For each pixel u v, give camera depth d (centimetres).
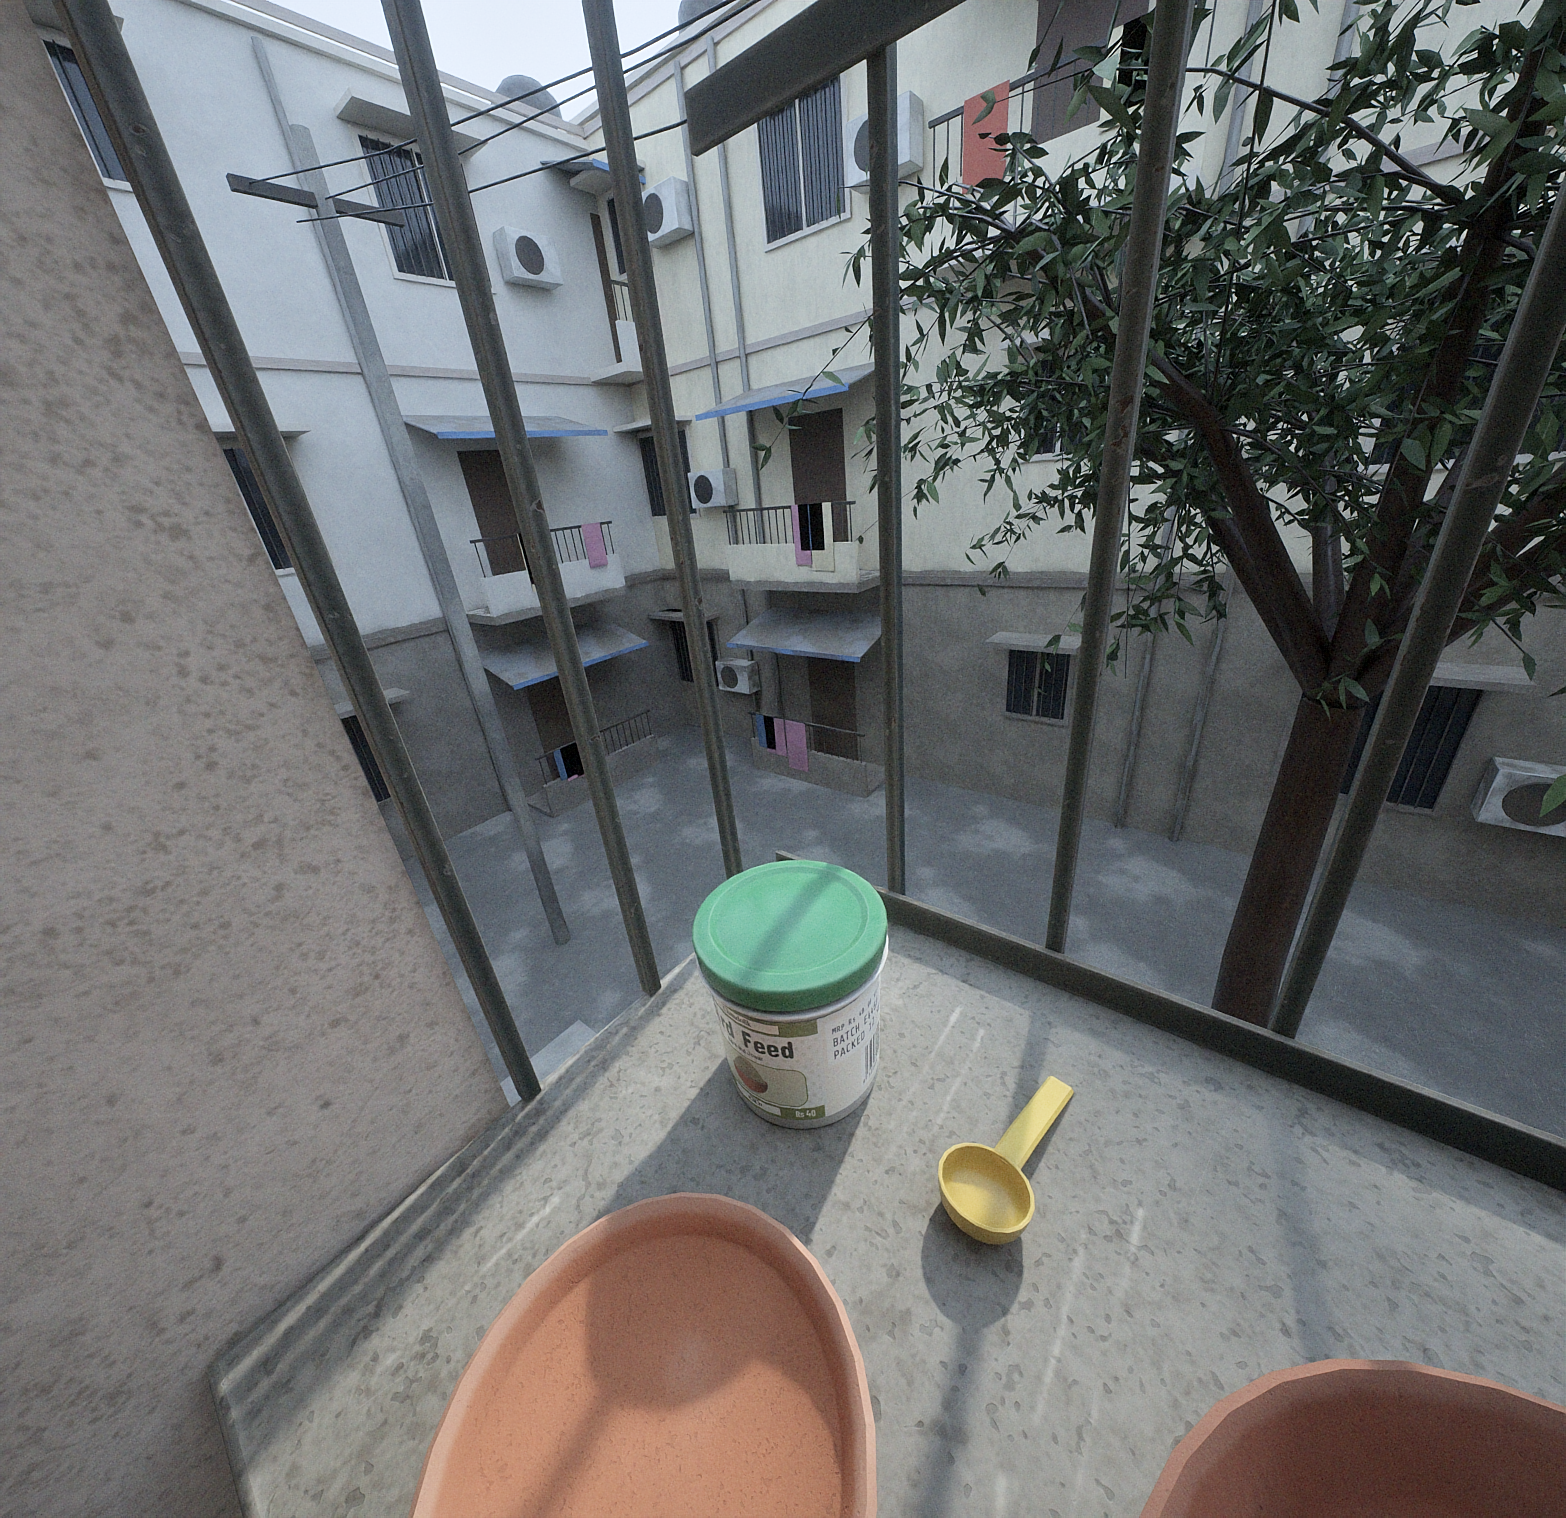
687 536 34.1
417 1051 28.9
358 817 25.0
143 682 19.4
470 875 800.6
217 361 18.4
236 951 22.6
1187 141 263.4
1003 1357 21.9
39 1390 20.7
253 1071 23.8
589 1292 23.5
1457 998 491.1
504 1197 28.7
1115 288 307.4
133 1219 21.8
